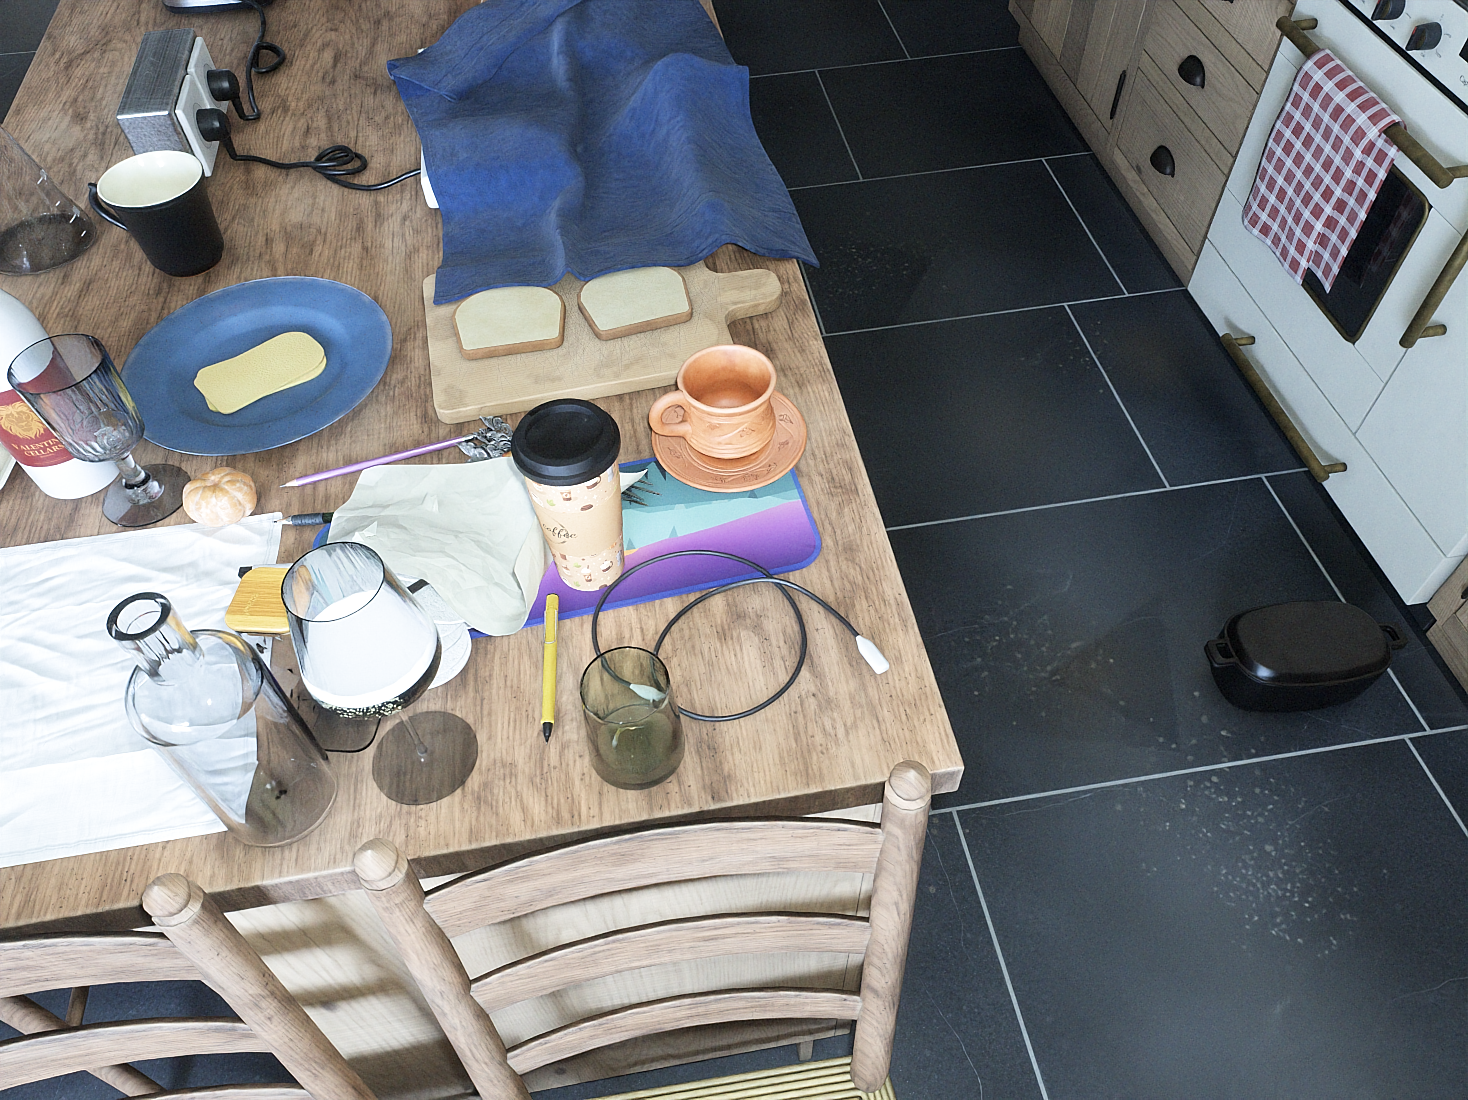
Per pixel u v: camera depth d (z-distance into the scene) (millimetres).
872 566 918
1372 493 1914
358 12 1575
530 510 953
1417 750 1808
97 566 940
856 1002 958
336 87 1443
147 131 1236
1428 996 1567
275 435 1008
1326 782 1776
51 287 1188
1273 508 2142
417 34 1530
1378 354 1850
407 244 1222
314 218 1258
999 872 1694
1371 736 1826
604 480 804
